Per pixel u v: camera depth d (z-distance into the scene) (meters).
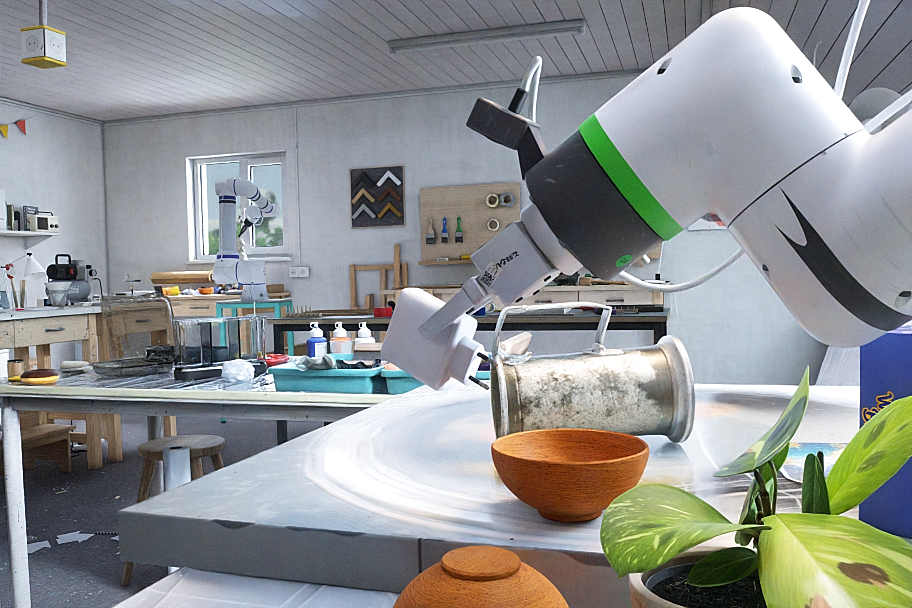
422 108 6.432
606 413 0.799
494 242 0.569
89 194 7.165
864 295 0.463
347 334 6.710
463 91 6.328
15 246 6.355
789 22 3.668
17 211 6.181
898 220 0.436
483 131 0.576
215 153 6.997
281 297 6.761
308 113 6.722
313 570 0.595
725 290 5.829
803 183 0.471
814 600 0.312
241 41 4.976
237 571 0.616
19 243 6.395
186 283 7.141
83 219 7.090
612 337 6.080
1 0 4.083
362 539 0.581
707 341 5.881
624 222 0.528
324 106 6.677
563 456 0.662
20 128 6.412
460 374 0.611
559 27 4.744
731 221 0.515
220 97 6.515
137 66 5.476
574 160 0.536
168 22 4.552
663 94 0.507
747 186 0.490
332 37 4.952
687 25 4.876
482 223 6.300
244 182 5.646
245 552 0.613
